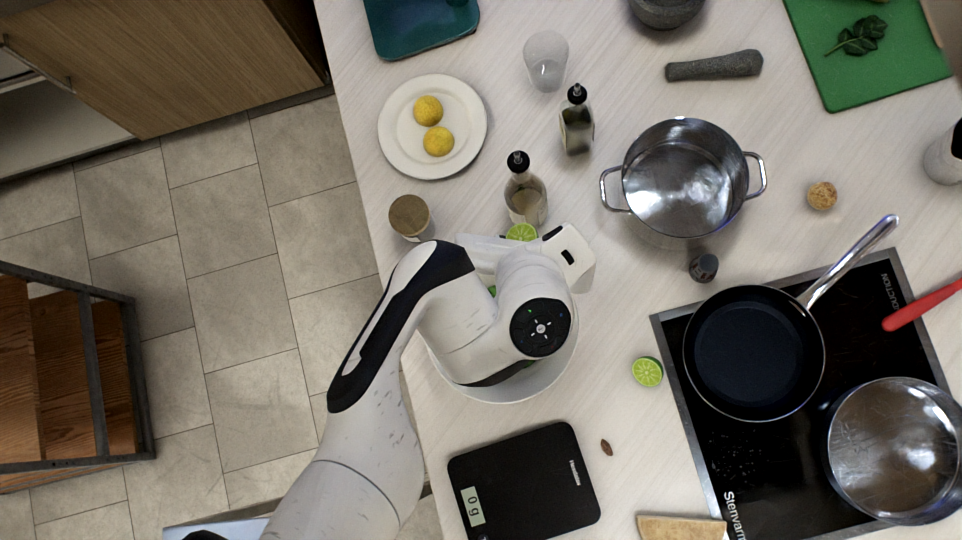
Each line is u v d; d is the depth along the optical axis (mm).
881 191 1304
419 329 899
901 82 1320
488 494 1267
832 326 1271
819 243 1300
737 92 1361
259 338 2331
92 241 2446
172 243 2416
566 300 861
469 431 1306
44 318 2142
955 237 1278
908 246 1284
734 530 1231
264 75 2176
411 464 749
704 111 1361
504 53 1421
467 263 888
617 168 1274
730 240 1316
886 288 1272
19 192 2504
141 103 2147
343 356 2294
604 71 1394
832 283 1226
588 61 1401
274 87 2254
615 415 1285
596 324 1315
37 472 1837
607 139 1371
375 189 1400
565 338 859
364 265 2337
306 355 2307
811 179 1320
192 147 2467
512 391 1245
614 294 1321
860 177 1312
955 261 1271
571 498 1252
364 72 1444
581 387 1299
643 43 1396
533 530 1250
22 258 2461
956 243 1276
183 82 2101
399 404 770
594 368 1303
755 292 1272
